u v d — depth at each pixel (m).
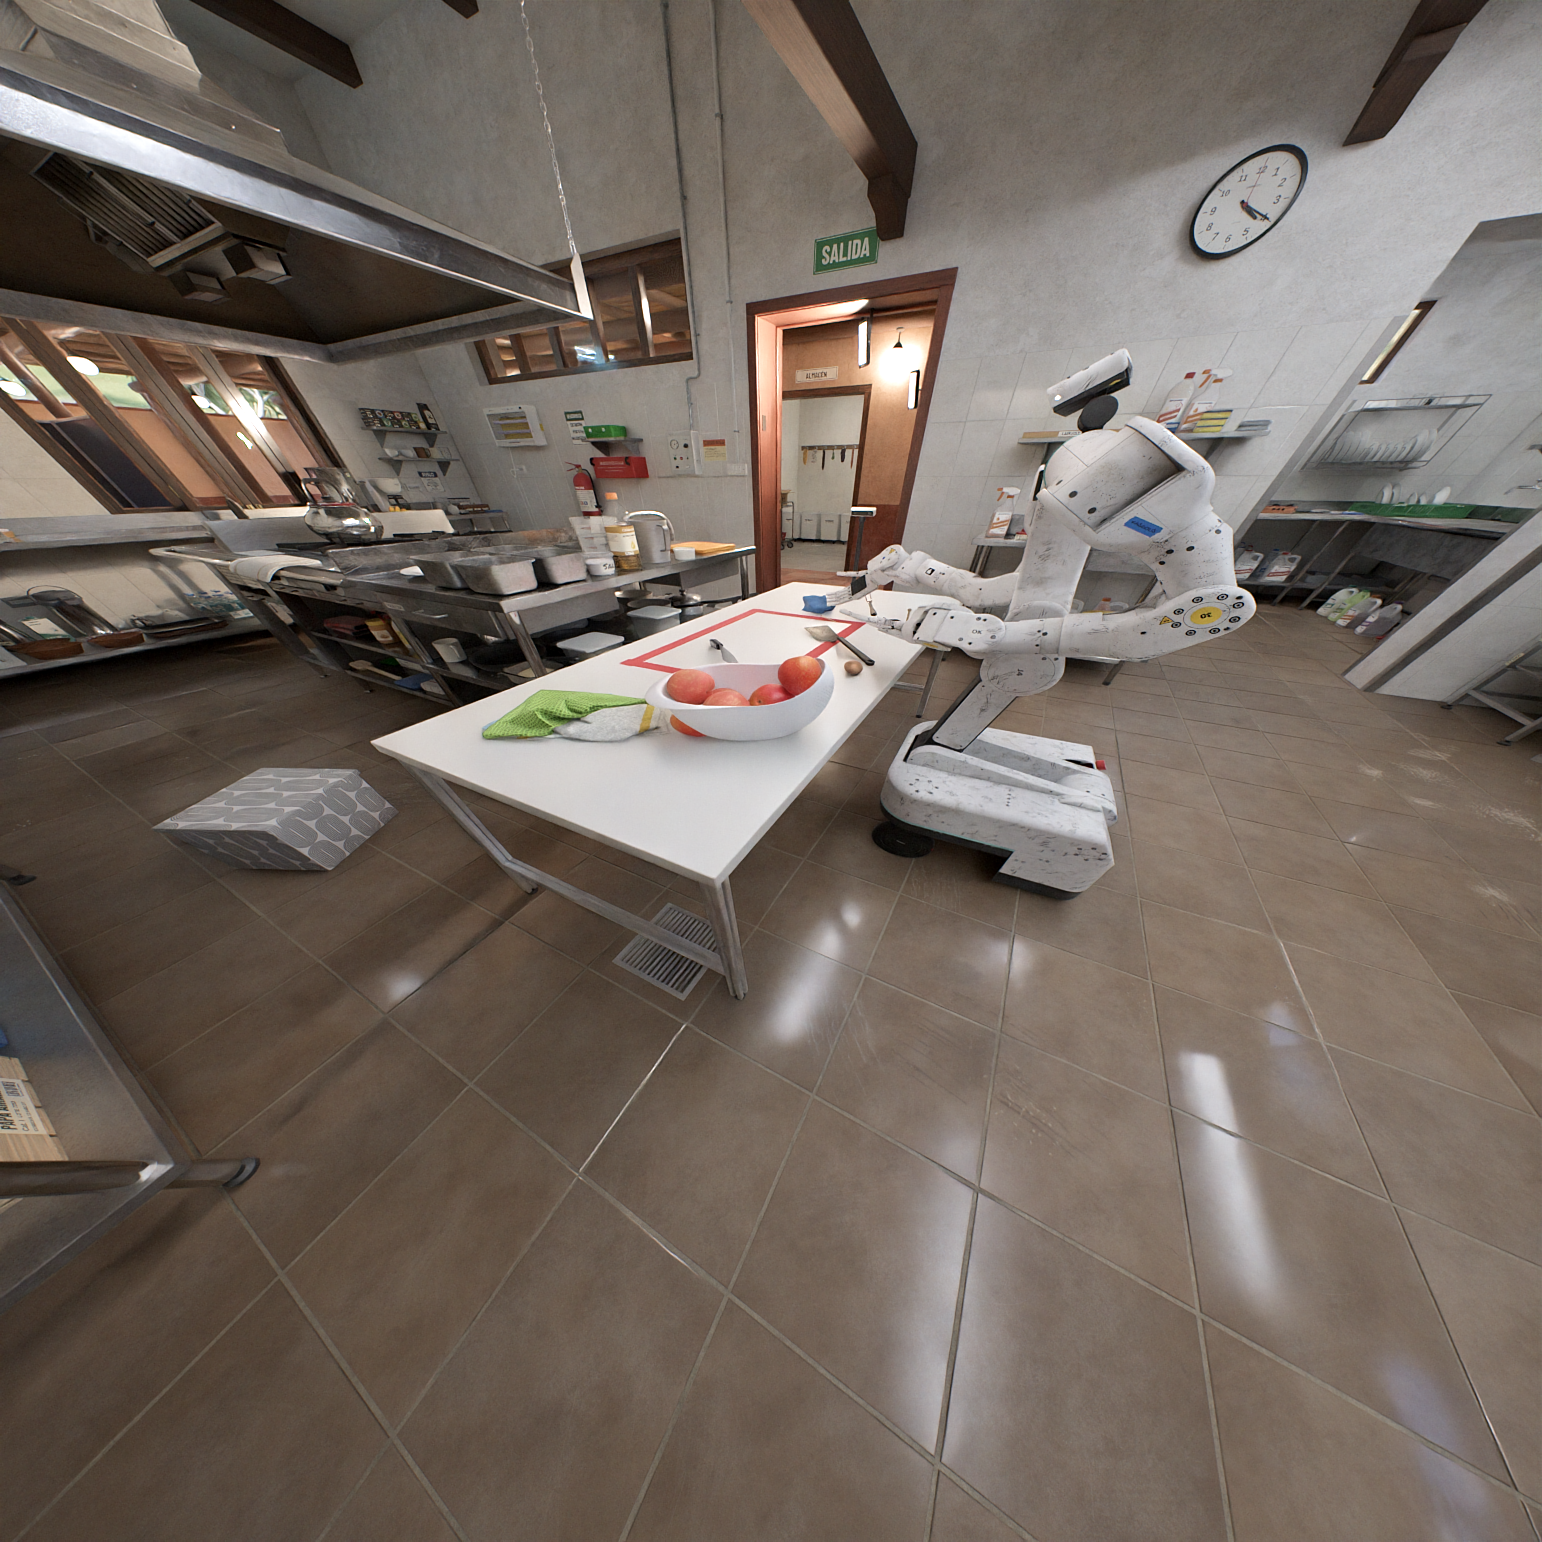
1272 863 1.346
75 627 2.640
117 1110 0.691
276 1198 0.725
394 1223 0.700
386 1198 0.725
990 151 1.781
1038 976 1.044
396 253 1.193
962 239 1.963
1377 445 3.418
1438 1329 0.611
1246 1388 0.572
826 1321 0.618
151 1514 0.504
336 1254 0.673
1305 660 2.827
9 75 0.748
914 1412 0.558
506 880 1.296
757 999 0.999
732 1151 0.774
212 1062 0.894
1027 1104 0.831
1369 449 3.476
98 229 1.538
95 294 1.725
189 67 1.229
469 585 1.176
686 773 0.706
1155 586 2.502
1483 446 3.336
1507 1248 0.675
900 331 3.695
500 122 2.375
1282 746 1.929
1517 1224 0.697
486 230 2.752
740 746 0.776
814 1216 0.706
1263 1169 0.752
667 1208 0.714
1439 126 1.397
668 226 2.365
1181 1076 0.869
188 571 3.029
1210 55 1.474
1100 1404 0.562
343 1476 0.523
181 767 1.806
